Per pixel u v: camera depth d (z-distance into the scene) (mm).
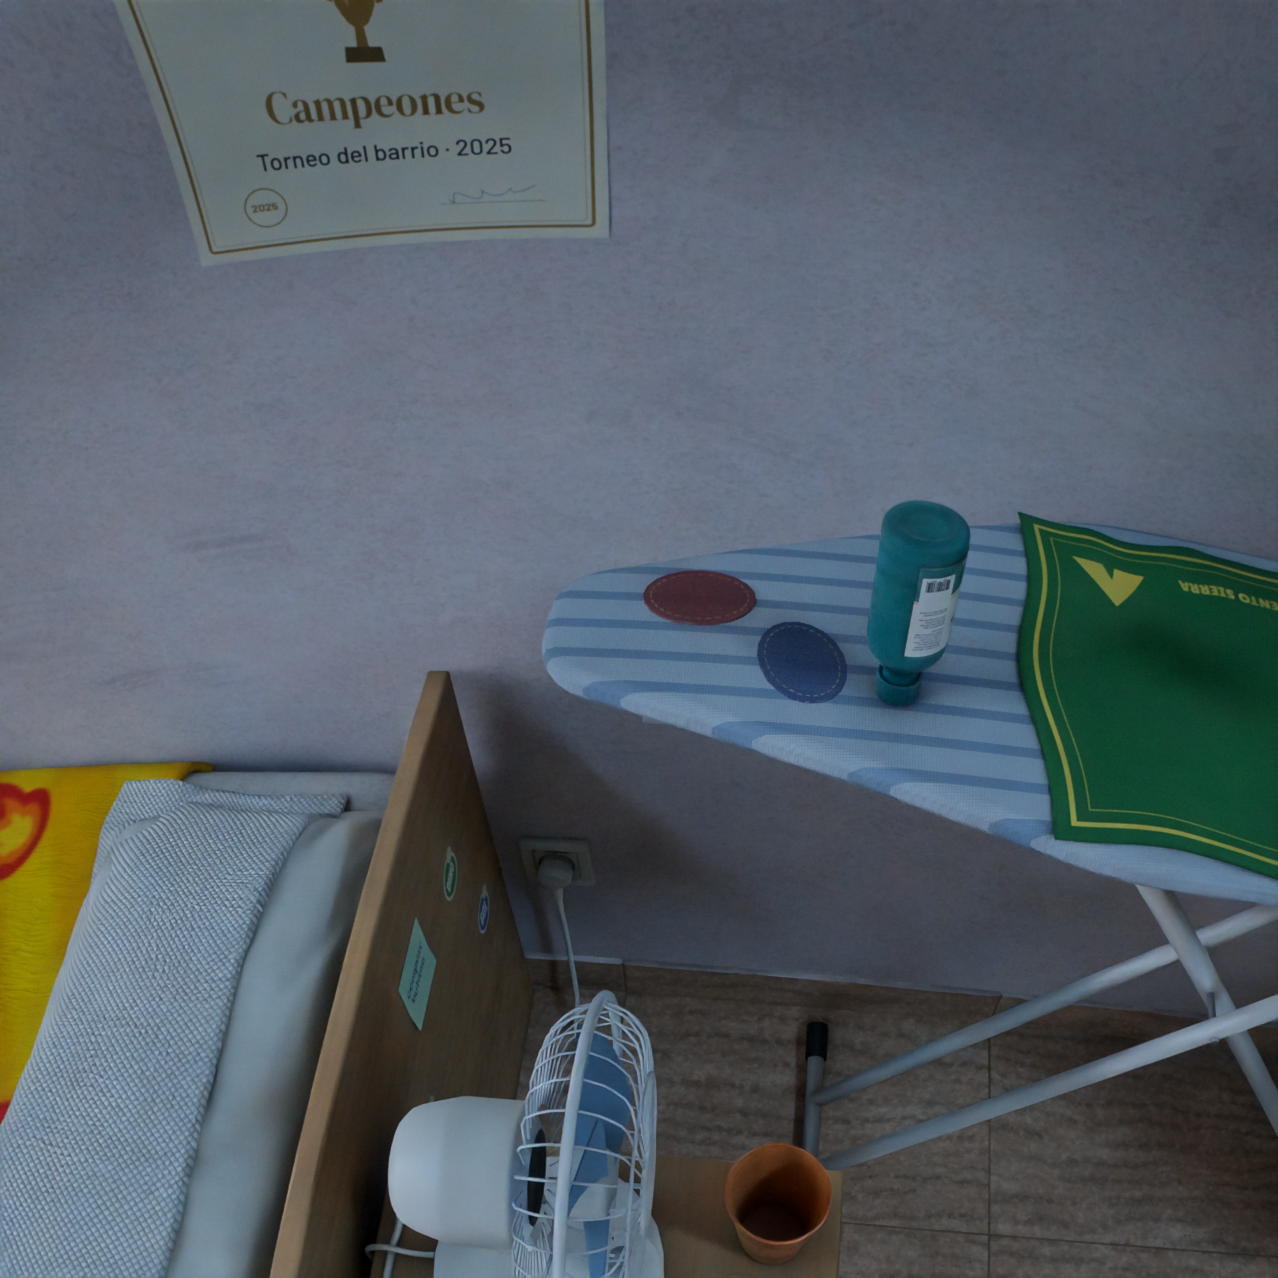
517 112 510
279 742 1137
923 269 606
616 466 797
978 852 1216
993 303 622
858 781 669
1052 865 1220
